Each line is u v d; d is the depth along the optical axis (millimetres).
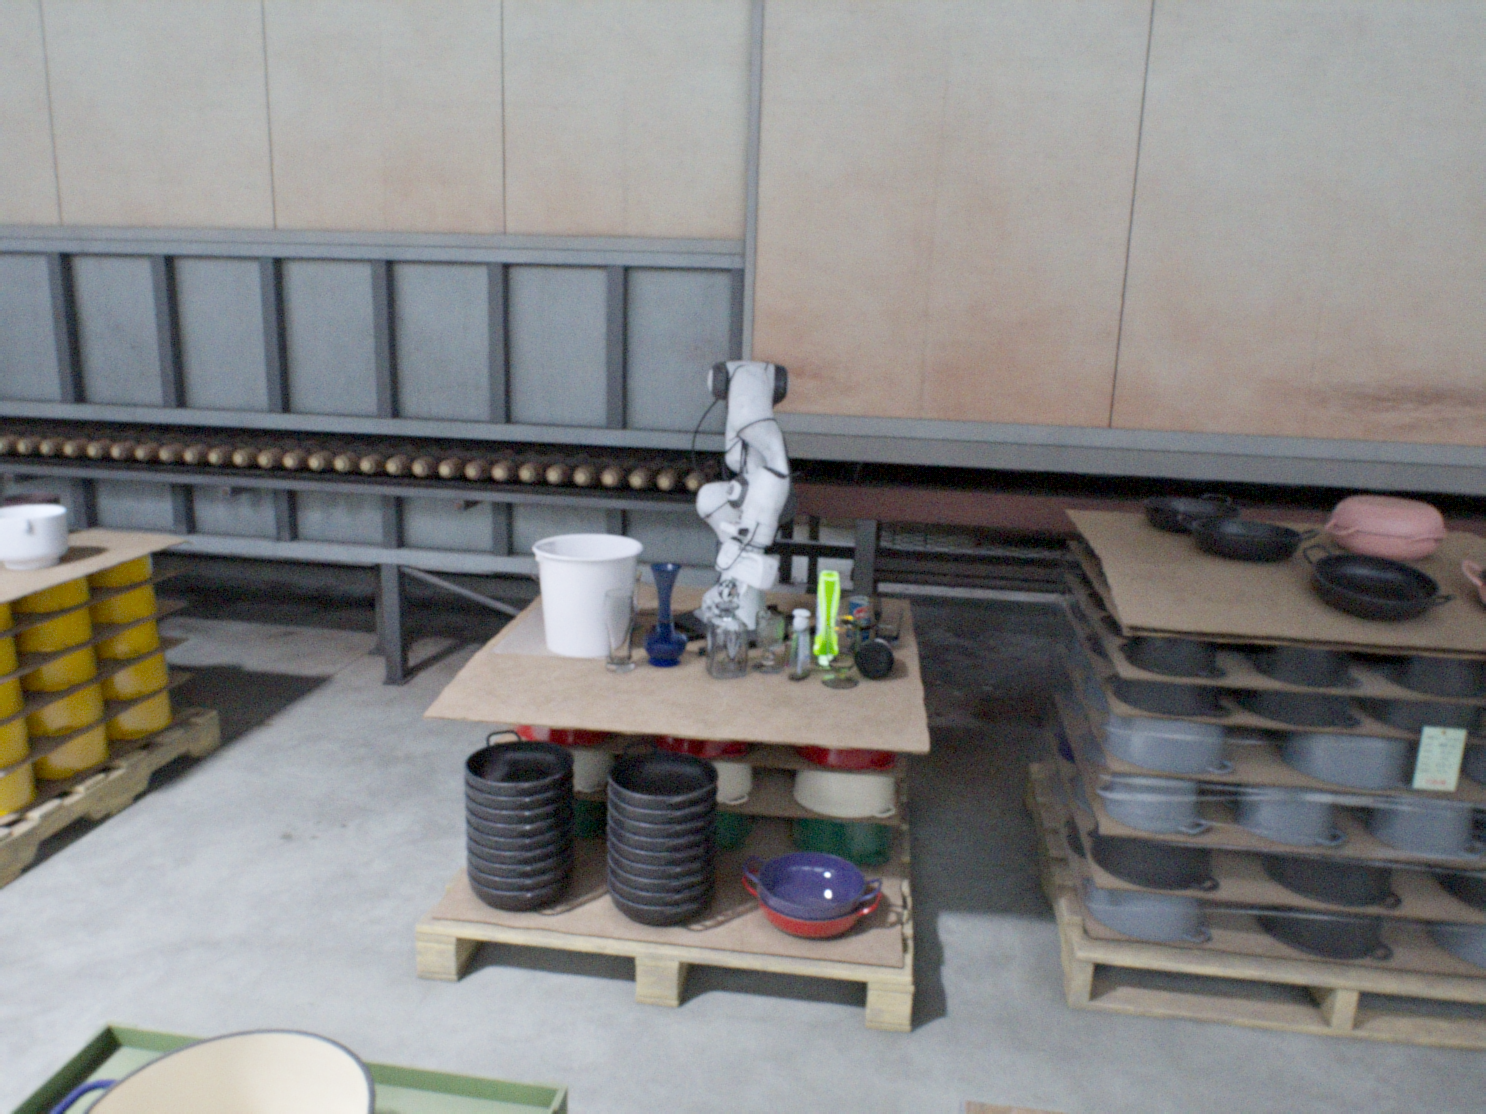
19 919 2740
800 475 4800
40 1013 2391
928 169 3704
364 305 4228
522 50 3896
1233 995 2565
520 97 3934
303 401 4353
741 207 3907
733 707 2507
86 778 3221
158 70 4105
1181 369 3727
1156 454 3786
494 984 2556
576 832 2967
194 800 3410
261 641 4950
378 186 4081
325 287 4235
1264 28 3461
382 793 3504
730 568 2670
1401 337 3602
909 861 2944
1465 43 3386
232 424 4350
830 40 3658
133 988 2490
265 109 4079
